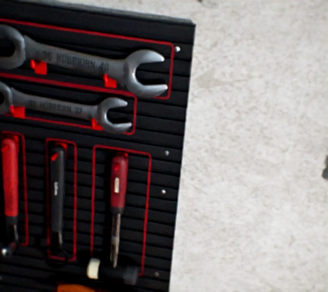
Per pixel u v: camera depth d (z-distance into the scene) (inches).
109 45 43.96
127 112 46.09
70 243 52.87
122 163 46.61
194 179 48.84
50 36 44.18
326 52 42.16
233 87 44.54
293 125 45.09
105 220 50.99
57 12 43.22
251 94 44.54
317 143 45.41
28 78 46.03
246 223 49.87
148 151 47.09
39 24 43.92
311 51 42.31
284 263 51.00
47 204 51.25
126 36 43.10
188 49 42.63
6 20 44.19
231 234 50.66
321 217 48.28
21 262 54.89
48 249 51.47
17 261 54.92
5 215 50.96
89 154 48.24
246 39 42.70
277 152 46.36
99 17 42.79
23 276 55.92
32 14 43.65
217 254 51.90
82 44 44.32
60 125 47.50
